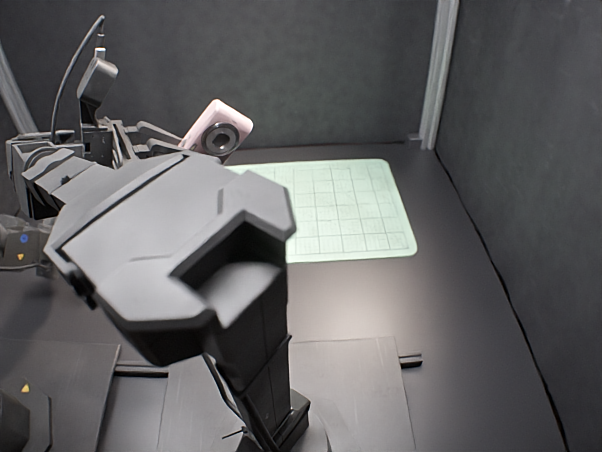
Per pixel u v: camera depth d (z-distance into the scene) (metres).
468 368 0.577
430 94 0.928
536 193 0.572
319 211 0.867
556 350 0.514
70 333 0.646
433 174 0.964
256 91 0.954
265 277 0.160
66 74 0.314
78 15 0.757
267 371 0.214
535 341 0.578
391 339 0.599
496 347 0.600
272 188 0.172
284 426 0.332
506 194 0.673
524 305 0.617
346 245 0.788
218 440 0.480
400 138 1.080
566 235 0.492
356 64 0.910
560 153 0.497
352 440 0.476
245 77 0.924
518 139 0.612
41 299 0.705
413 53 0.891
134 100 0.941
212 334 0.142
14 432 0.432
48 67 0.842
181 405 0.526
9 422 0.430
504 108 0.643
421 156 1.027
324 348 0.594
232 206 0.163
